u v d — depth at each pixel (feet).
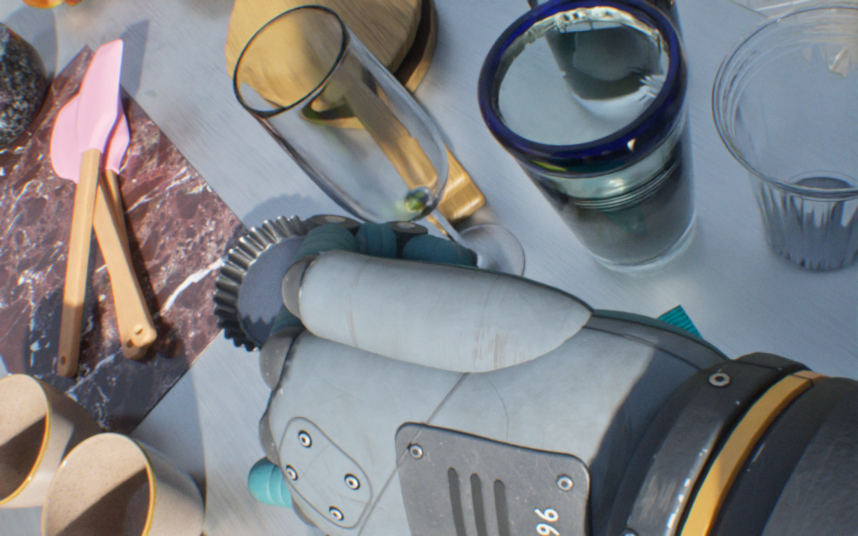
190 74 2.197
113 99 2.015
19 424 1.735
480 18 1.823
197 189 1.974
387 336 0.495
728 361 0.440
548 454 0.435
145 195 2.051
